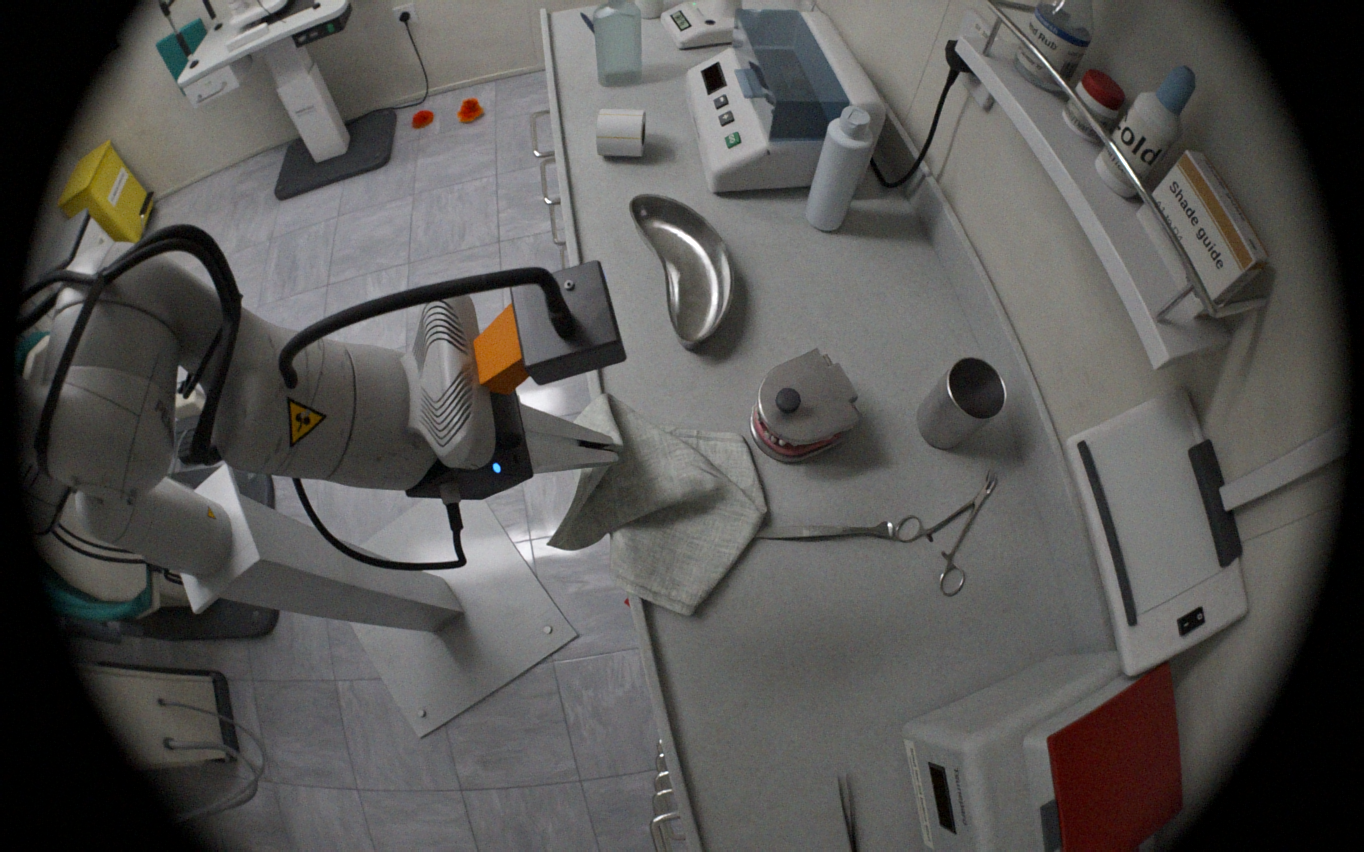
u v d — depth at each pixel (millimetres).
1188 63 260
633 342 623
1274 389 257
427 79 1985
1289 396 243
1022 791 315
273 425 207
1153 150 289
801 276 663
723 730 471
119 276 136
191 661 1162
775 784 449
